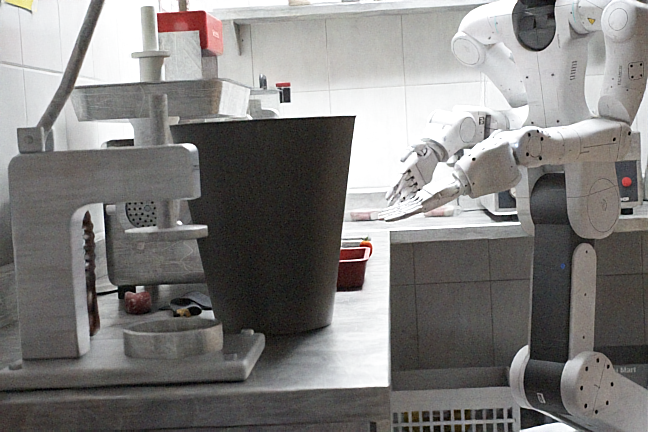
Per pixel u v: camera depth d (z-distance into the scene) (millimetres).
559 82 2673
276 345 1527
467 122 2652
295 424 1260
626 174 3272
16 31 2020
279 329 1605
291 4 3663
